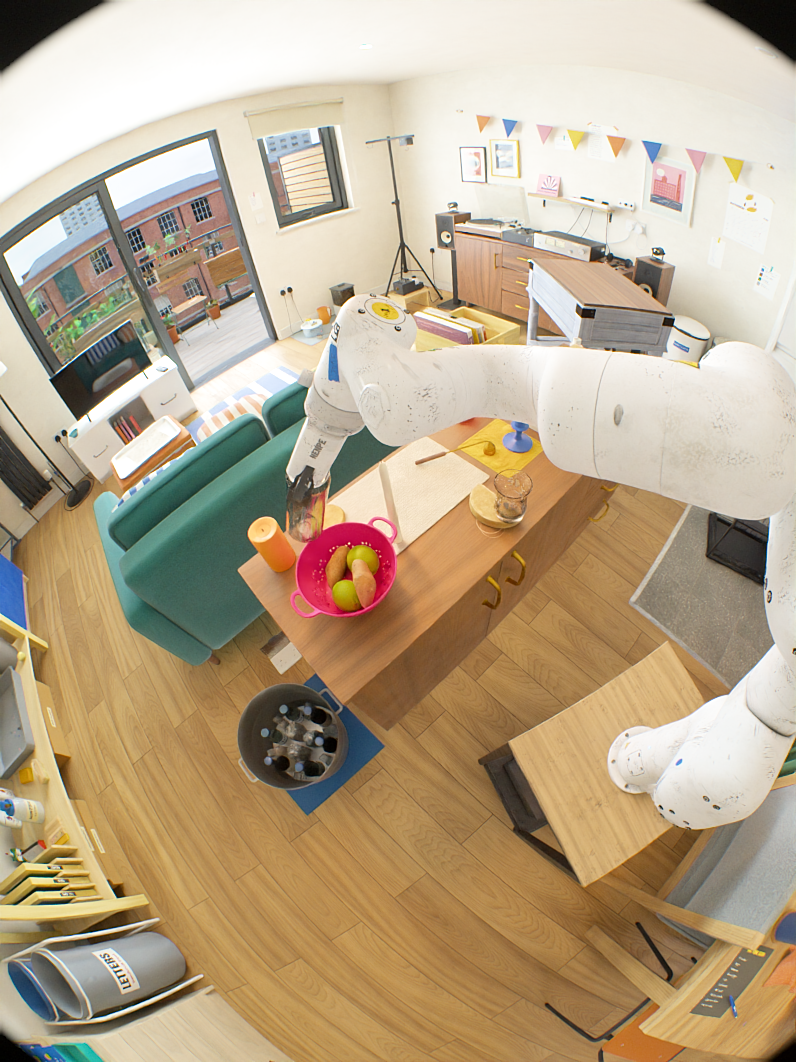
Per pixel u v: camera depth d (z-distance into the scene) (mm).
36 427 1990
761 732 215
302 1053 546
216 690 1511
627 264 1827
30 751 1128
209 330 3729
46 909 474
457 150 2073
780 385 133
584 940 814
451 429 1065
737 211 1061
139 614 1070
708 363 181
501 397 339
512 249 2196
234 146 1613
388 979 814
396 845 1134
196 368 3177
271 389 2692
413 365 286
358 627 778
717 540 1598
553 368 208
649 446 176
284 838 1164
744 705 246
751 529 1344
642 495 1828
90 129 630
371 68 1215
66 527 2232
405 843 1135
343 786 1270
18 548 2223
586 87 983
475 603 947
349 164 2283
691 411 153
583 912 887
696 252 1519
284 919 972
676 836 970
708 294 1672
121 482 1801
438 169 2349
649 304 1382
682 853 923
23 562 2120
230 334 3514
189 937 883
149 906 946
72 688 1541
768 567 183
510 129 1617
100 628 1732
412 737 1352
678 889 576
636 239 1786
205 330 3760
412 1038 621
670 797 290
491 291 2626
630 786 526
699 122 716
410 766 1293
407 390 280
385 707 970
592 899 911
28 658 1436
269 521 798
